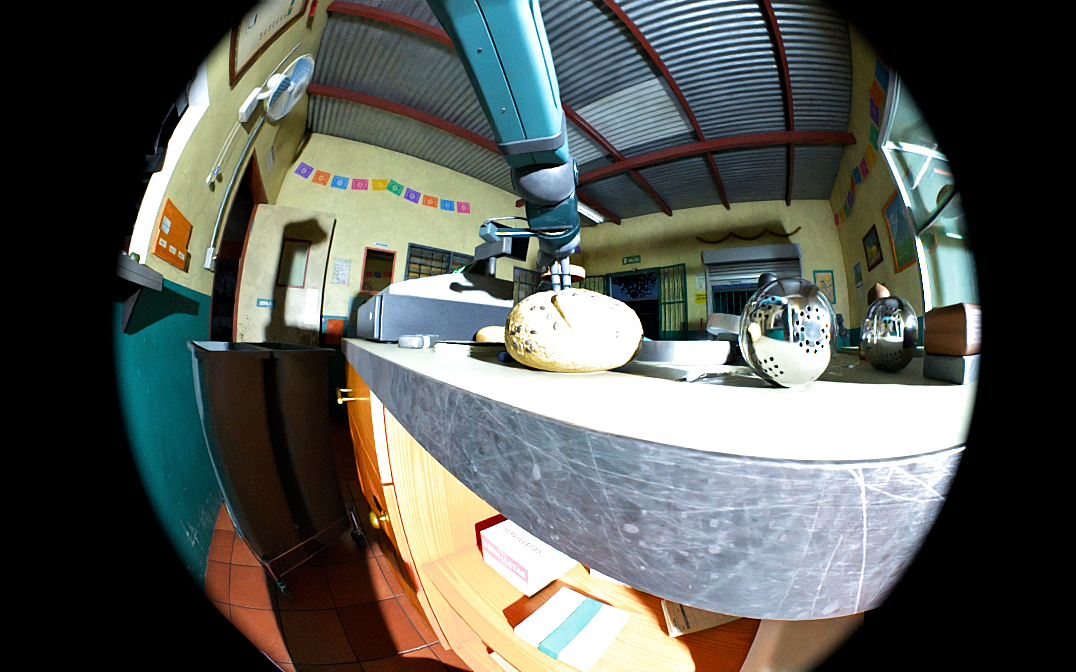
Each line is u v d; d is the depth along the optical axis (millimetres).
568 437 60
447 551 362
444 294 580
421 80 1455
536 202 286
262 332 1368
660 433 53
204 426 264
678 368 185
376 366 218
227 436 294
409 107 1769
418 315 527
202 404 258
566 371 156
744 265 3035
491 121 186
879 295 107
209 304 606
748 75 980
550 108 173
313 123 1506
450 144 2533
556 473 62
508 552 320
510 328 159
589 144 2530
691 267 3661
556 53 1286
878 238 923
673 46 1004
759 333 85
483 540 361
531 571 285
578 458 58
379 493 349
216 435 258
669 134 2109
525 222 4065
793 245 2401
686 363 201
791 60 575
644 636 175
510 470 75
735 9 429
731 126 1676
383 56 1047
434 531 352
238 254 2001
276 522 364
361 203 2282
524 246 3881
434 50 1142
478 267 654
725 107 1463
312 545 561
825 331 63
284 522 398
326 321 2092
